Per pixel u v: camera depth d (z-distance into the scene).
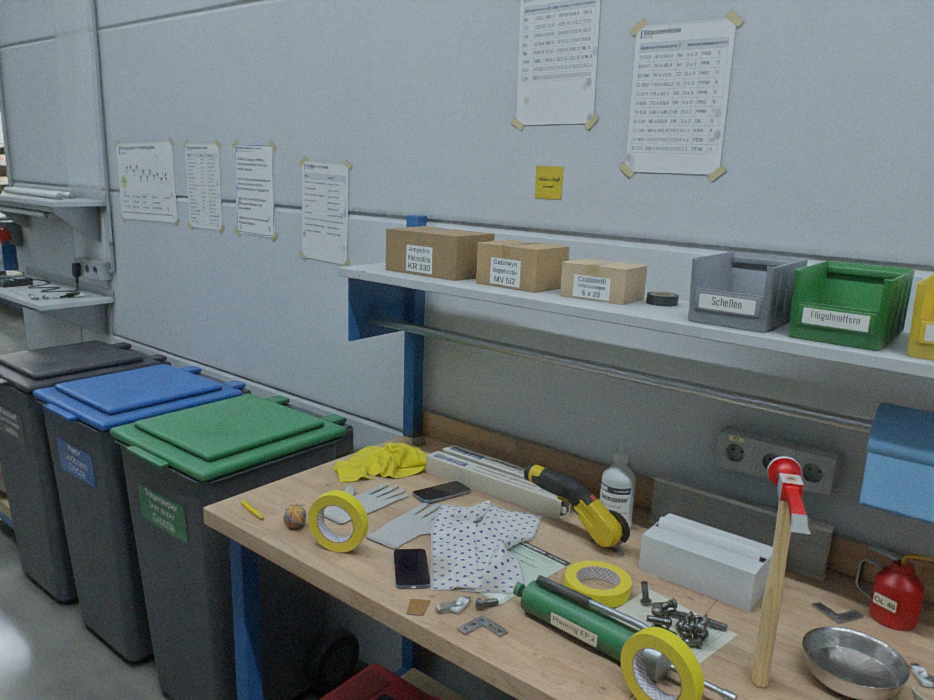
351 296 1.851
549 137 1.729
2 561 3.061
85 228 3.138
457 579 1.371
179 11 2.557
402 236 1.734
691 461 1.642
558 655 1.179
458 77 1.863
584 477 1.801
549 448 1.867
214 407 2.265
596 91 1.635
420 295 2.010
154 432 2.054
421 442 2.040
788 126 1.401
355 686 1.888
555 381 1.834
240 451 1.972
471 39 1.819
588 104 1.650
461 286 1.586
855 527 1.447
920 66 1.254
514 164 1.802
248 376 2.664
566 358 1.550
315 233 2.301
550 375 1.840
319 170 2.241
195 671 2.126
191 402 2.370
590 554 1.496
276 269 2.458
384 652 2.441
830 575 1.448
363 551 1.474
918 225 1.296
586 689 1.103
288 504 1.664
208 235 2.673
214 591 1.970
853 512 1.445
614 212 1.657
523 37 1.725
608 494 1.573
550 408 1.857
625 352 1.699
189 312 2.841
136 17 2.731
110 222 3.087
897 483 1.160
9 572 2.983
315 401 2.449
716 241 1.524
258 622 1.734
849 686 1.081
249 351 2.634
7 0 3.377
